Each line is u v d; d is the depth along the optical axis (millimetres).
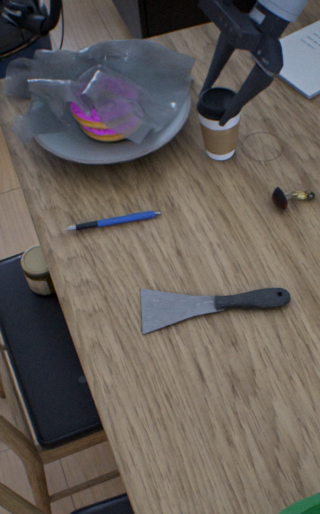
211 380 948
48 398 1272
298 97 1213
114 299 1017
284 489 872
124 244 1065
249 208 1091
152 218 1088
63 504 1654
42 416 1256
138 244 1064
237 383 945
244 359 962
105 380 953
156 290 1022
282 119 1186
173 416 925
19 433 1194
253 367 956
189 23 2294
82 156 1101
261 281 1024
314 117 1187
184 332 986
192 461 894
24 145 1177
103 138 1142
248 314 997
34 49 2128
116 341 983
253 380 946
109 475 1476
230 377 950
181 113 1138
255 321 991
